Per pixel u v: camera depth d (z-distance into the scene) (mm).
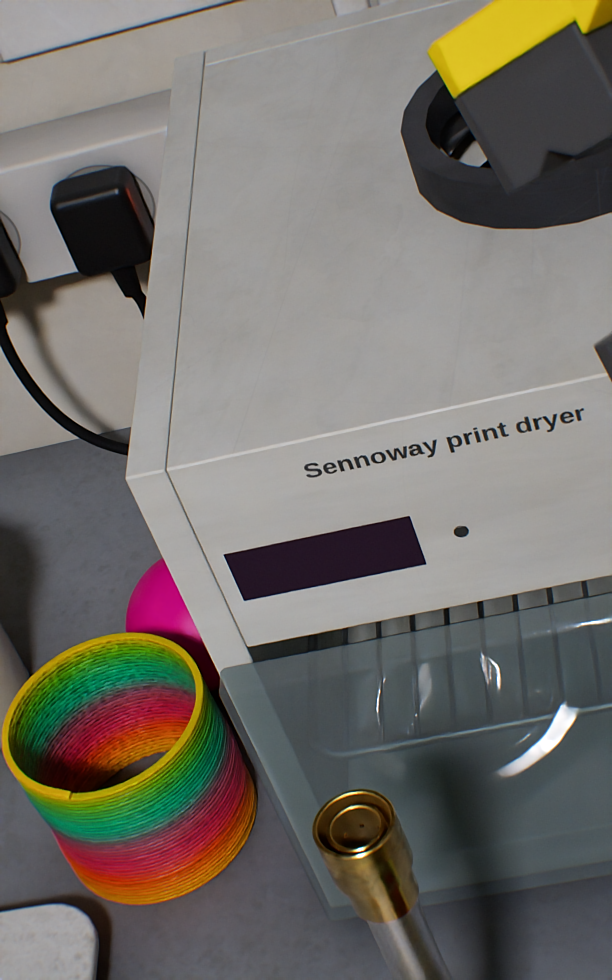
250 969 650
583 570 548
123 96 784
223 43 767
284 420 524
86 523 855
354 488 528
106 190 750
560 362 509
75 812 649
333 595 556
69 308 857
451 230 569
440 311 541
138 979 661
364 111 635
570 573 549
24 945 663
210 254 597
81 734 716
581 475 524
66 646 799
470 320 534
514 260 549
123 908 686
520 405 507
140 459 530
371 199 594
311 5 755
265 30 763
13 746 674
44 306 857
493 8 154
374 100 639
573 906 632
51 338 869
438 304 543
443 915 644
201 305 578
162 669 700
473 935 635
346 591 555
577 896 634
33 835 725
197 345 563
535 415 509
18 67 775
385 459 520
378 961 638
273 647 606
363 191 599
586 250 542
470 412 509
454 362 522
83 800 643
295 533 539
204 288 584
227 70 685
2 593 836
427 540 541
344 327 548
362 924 651
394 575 550
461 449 518
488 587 553
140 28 763
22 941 664
